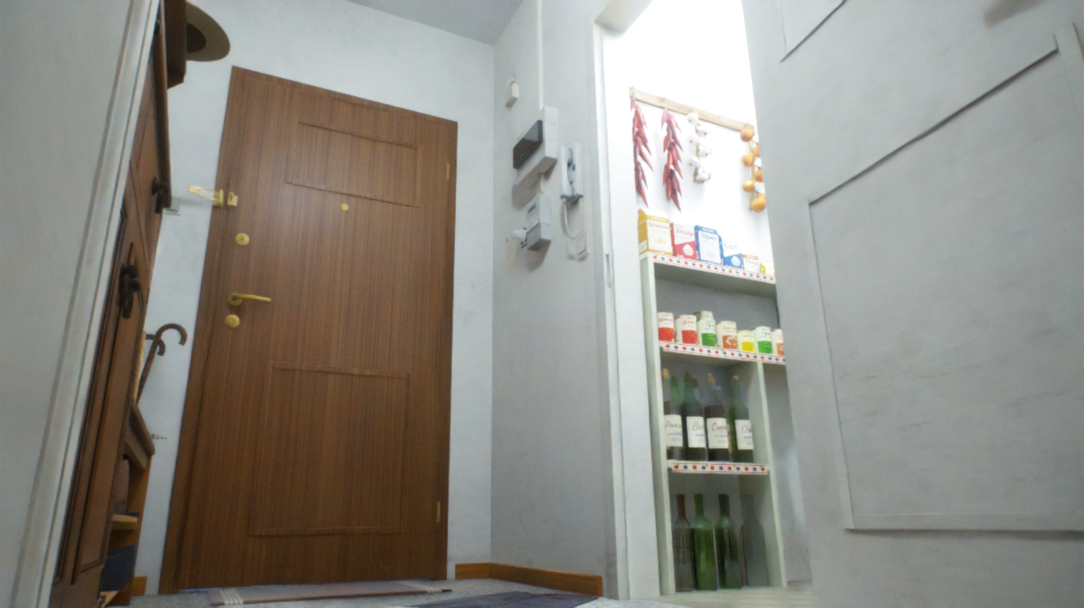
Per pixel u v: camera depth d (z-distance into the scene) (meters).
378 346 2.823
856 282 1.261
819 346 1.333
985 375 1.004
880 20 1.257
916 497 1.100
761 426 2.420
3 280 0.233
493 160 3.361
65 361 0.339
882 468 1.170
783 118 1.506
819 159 1.384
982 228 1.027
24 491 0.302
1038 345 0.933
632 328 2.229
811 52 1.435
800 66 1.465
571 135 2.609
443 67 3.382
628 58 2.861
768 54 1.579
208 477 2.420
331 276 2.815
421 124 3.205
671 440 2.226
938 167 1.111
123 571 1.625
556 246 2.611
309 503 2.543
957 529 1.022
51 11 0.247
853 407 1.243
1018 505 0.942
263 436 2.531
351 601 2.007
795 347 1.407
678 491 2.384
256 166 2.801
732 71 3.142
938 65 1.127
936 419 1.076
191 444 2.437
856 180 1.282
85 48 0.306
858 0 1.315
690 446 2.267
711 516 2.417
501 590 2.271
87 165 0.343
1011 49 1.006
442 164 3.196
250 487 2.470
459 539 2.782
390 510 2.666
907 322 1.144
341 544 2.554
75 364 0.346
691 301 2.650
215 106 2.820
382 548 2.615
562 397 2.421
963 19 1.088
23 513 0.306
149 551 2.306
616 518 2.014
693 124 2.834
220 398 2.506
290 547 2.475
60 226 0.303
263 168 2.812
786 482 2.614
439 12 3.321
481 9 3.305
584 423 2.261
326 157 2.948
